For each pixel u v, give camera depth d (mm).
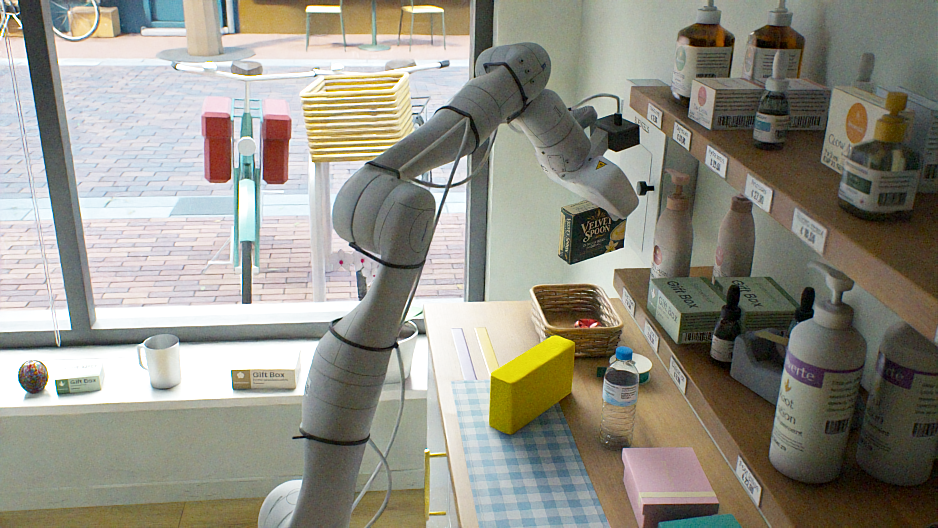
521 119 1261
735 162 923
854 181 756
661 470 1337
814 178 865
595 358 1781
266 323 2659
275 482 2772
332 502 1091
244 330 2659
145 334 2625
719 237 1278
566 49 2376
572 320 1926
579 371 1730
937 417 848
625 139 1337
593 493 1376
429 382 2003
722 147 965
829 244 742
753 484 895
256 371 2394
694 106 1075
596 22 2203
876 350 1034
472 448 1479
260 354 2467
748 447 935
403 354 2421
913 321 631
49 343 2599
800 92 1029
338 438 1067
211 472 2738
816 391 840
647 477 1320
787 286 1247
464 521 1309
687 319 1134
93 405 2328
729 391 1040
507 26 2334
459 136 1117
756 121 959
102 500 2721
